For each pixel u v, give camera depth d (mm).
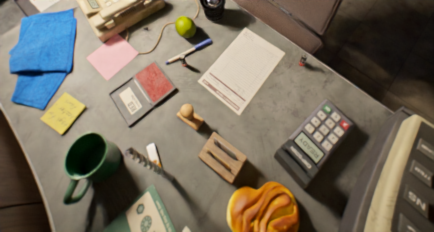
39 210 617
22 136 682
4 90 756
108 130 678
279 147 585
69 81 763
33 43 811
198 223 560
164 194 592
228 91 726
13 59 758
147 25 869
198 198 585
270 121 676
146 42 831
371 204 486
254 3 1257
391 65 1533
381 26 1694
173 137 663
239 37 826
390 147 546
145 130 675
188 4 915
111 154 597
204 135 662
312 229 550
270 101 706
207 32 843
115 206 585
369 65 1539
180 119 688
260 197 551
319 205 570
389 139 554
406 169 479
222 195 586
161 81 739
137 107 709
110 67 784
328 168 609
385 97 1426
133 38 841
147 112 700
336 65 1548
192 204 579
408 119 544
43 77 762
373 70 1520
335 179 596
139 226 561
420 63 1533
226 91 726
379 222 445
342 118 641
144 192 592
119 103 717
